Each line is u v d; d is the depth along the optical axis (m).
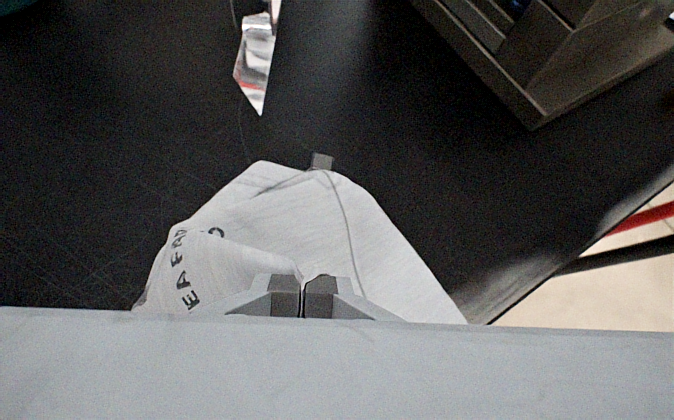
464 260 0.250
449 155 0.286
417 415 0.054
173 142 0.256
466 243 0.256
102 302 0.207
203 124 0.266
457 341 0.073
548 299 1.205
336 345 0.069
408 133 0.290
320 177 0.198
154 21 0.301
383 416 0.053
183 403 0.053
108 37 0.287
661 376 0.067
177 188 0.243
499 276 0.249
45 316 0.071
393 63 0.320
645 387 0.064
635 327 1.207
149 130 0.258
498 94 0.317
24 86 0.258
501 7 0.287
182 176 0.247
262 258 0.137
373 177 0.268
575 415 0.056
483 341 0.074
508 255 0.257
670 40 0.356
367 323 0.079
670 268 1.324
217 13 0.315
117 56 0.281
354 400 0.056
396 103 0.301
